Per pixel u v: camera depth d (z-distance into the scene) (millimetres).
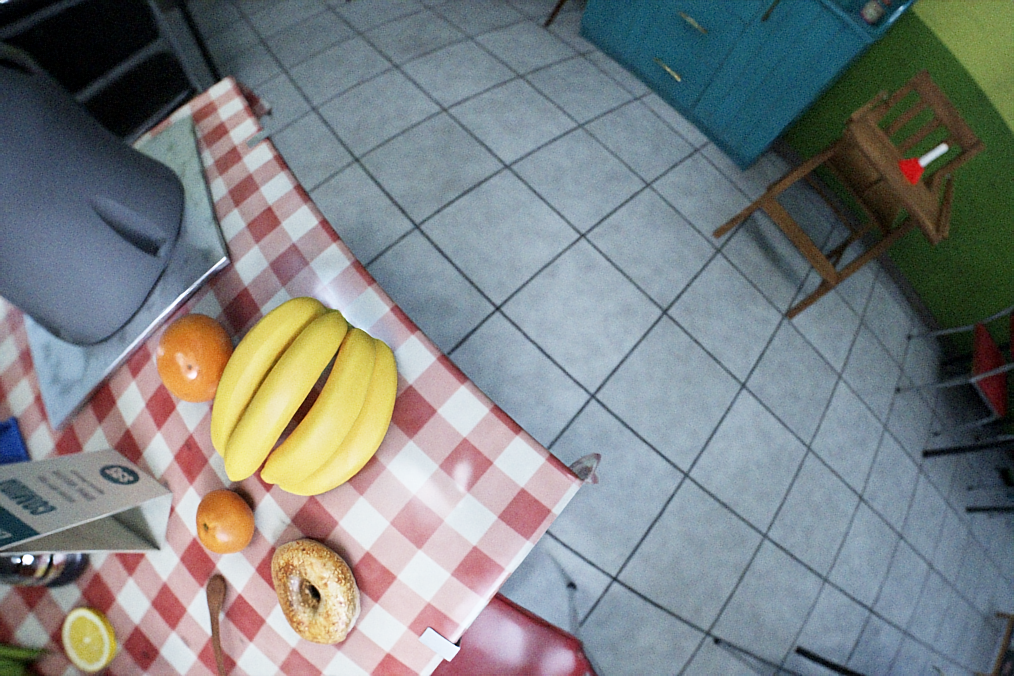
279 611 175
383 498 260
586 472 388
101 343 122
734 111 1514
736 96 1454
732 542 1166
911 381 1881
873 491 1515
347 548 230
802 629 1164
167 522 137
